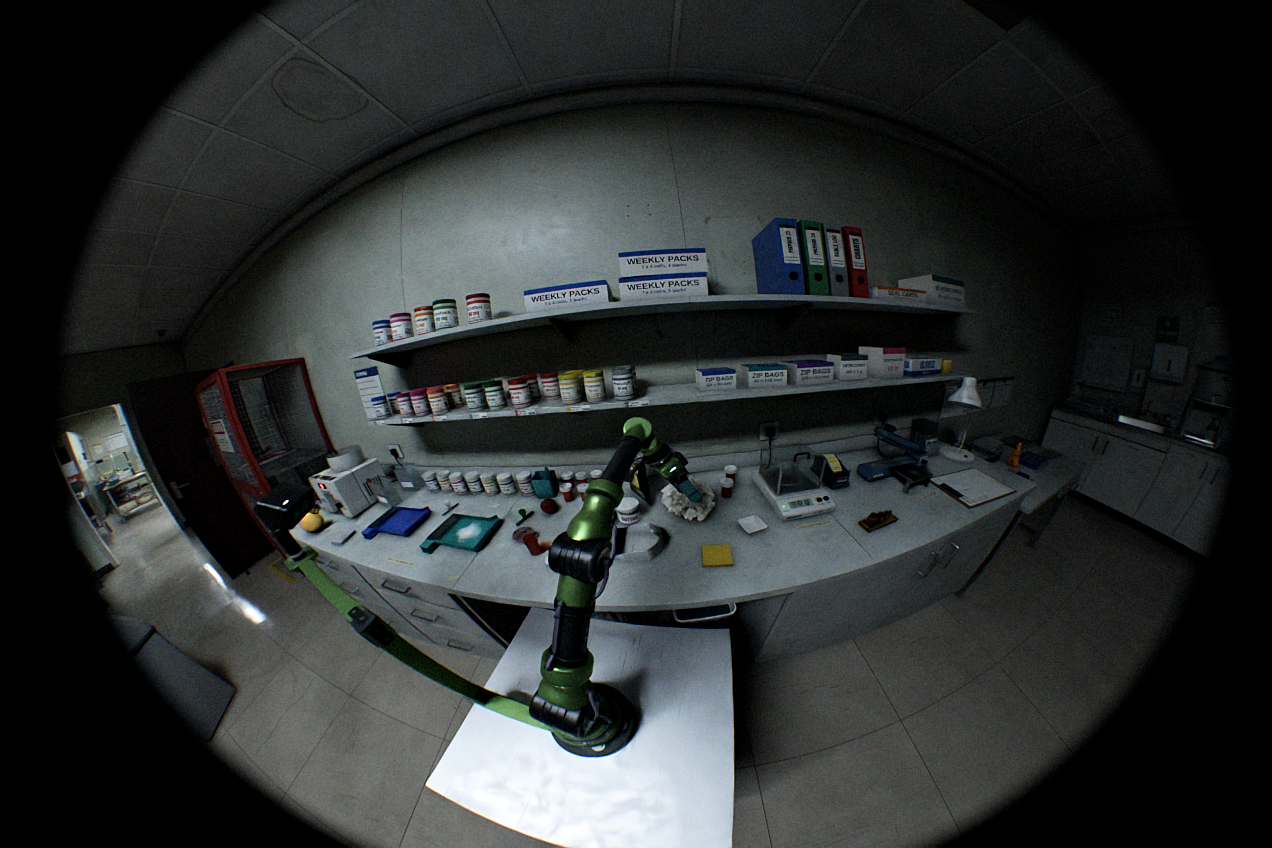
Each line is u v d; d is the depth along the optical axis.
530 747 0.191
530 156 0.709
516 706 0.247
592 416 1.014
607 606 0.472
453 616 0.574
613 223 0.808
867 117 0.557
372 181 0.672
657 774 0.152
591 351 0.943
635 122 0.669
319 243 0.739
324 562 0.562
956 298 0.661
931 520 0.519
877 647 0.623
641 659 0.420
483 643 0.636
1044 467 0.594
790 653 0.655
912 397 0.991
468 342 0.928
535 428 1.030
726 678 0.350
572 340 0.931
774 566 0.533
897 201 0.722
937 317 0.798
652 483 1.016
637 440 0.513
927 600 0.621
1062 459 0.564
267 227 0.599
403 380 0.969
